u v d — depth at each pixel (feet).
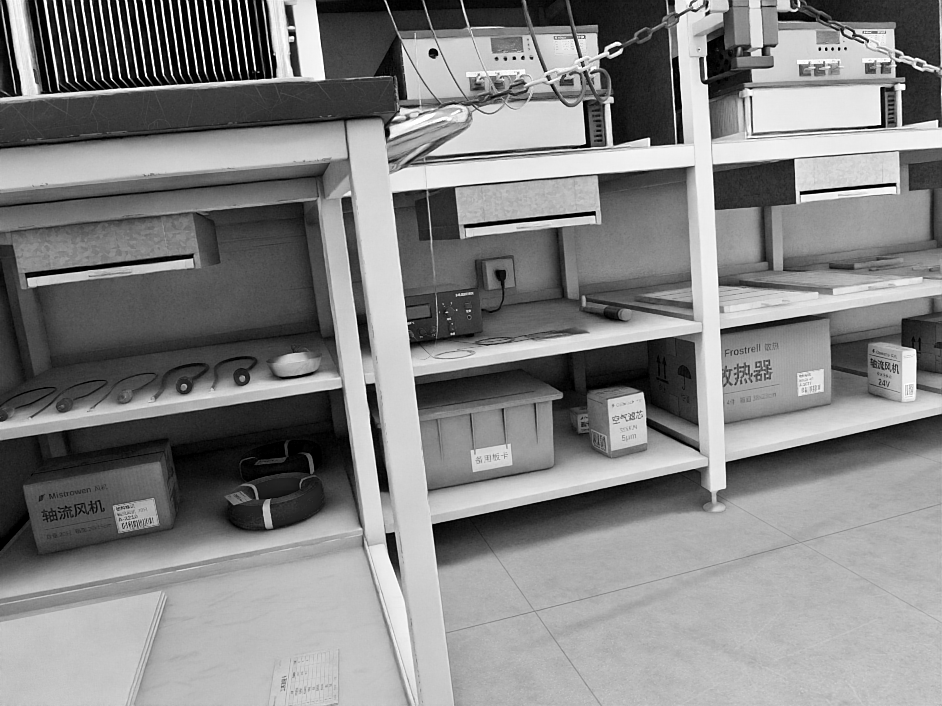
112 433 6.363
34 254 3.746
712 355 4.905
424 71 4.316
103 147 1.659
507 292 7.025
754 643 3.526
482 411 4.937
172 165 1.705
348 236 6.676
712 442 5.007
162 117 1.637
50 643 2.869
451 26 6.648
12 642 2.900
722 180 5.751
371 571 3.326
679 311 5.473
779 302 5.193
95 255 3.829
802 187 4.956
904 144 5.095
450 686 2.093
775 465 5.856
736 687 3.215
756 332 5.673
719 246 7.741
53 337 6.120
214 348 6.157
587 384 7.450
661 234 7.533
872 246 8.296
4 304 5.872
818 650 3.406
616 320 5.352
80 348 6.192
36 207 2.973
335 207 3.287
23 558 4.452
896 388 5.802
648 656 3.524
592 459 5.248
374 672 2.562
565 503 5.557
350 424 3.455
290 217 6.352
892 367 5.817
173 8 1.784
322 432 6.771
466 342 4.920
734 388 5.703
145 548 4.441
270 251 6.508
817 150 4.901
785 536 4.611
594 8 5.817
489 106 4.478
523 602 4.167
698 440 5.411
